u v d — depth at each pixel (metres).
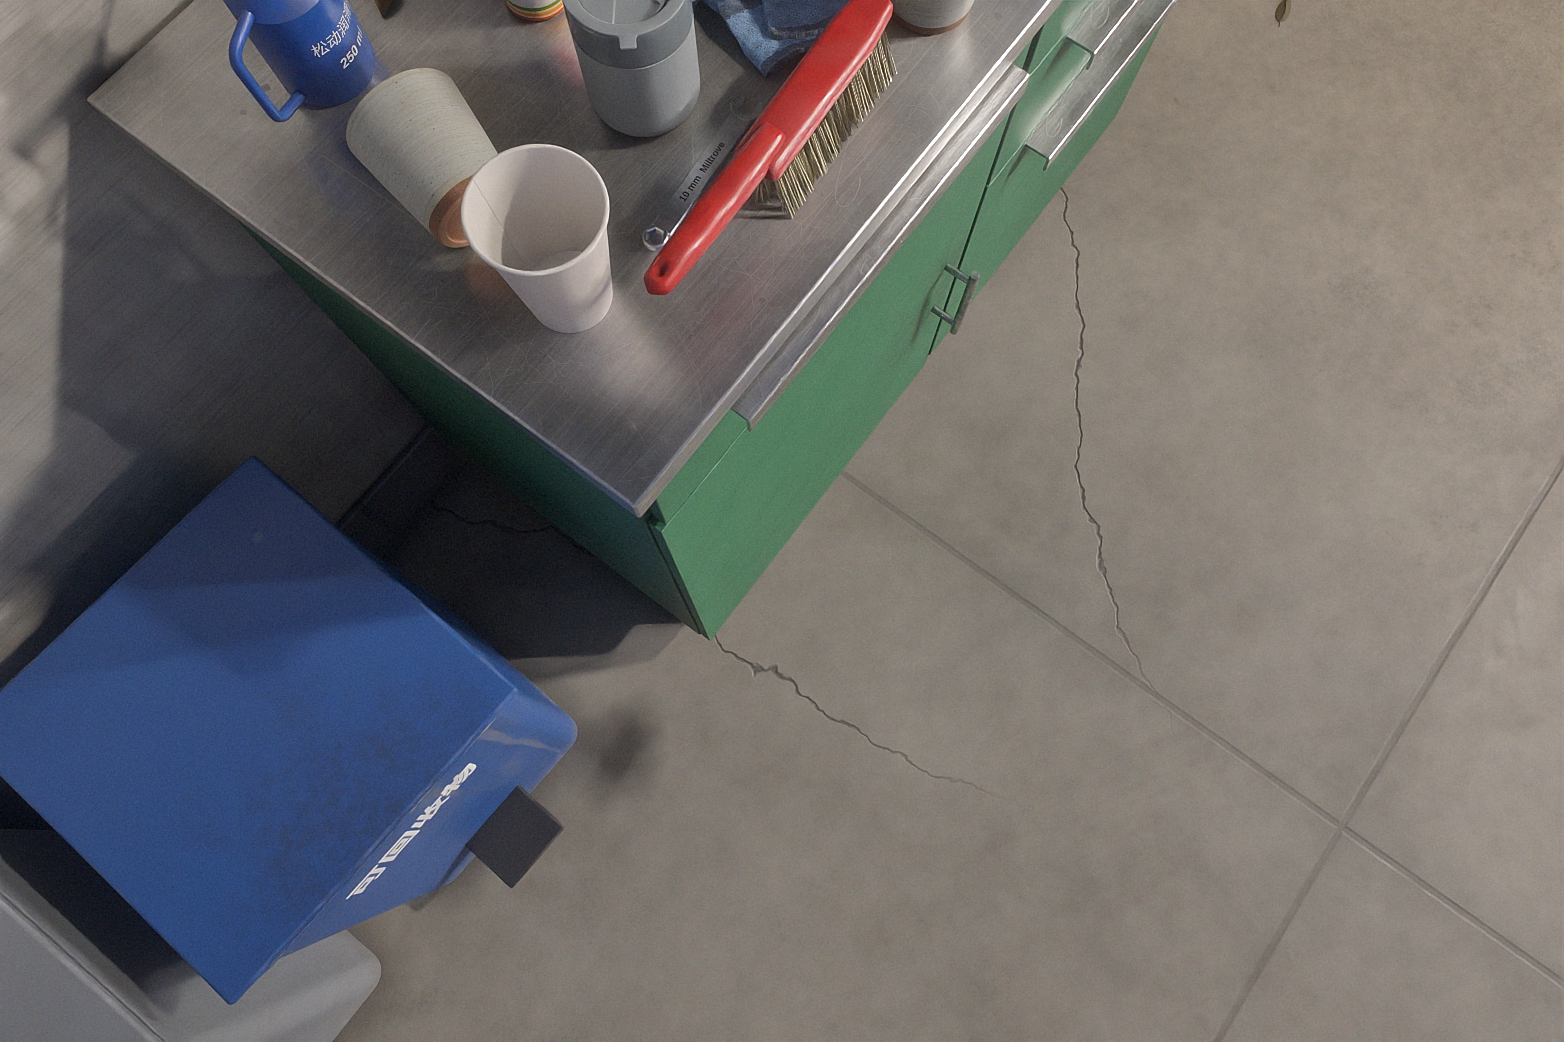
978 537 1.618
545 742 1.330
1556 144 1.801
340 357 1.233
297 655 0.987
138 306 0.945
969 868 1.490
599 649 1.570
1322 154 1.797
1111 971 1.456
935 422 1.668
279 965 1.215
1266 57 1.847
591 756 1.529
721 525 1.065
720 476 0.931
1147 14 1.229
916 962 1.458
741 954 1.460
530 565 1.604
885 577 1.601
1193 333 1.710
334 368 1.237
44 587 1.066
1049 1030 1.436
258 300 1.064
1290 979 1.455
